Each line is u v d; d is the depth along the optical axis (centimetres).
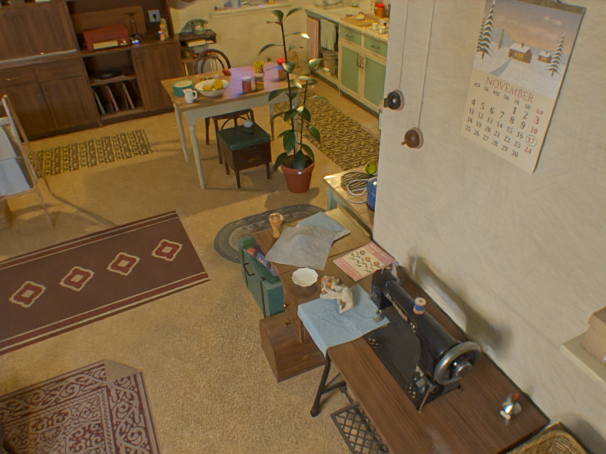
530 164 109.2
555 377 122.8
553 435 108.2
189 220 343.3
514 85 107.3
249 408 216.6
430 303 165.1
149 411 215.9
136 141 455.7
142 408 217.2
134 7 478.0
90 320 263.9
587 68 91.2
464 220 139.7
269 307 239.9
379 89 461.4
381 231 189.8
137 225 339.1
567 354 89.8
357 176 233.9
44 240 328.1
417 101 144.2
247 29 545.5
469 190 133.8
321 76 583.0
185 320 262.7
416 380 132.9
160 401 220.7
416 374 132.0
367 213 210.2
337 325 157.9
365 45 460.1
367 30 451.3
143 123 492.6
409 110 149.3
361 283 174.5
